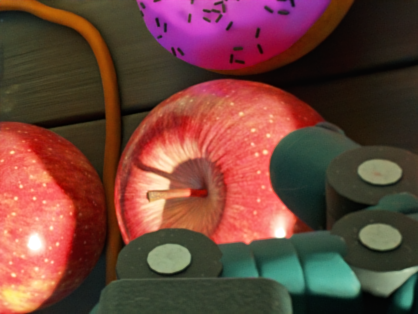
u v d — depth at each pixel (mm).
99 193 384
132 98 402
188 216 296
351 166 176
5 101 464
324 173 179
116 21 414
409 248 139
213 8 333
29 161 364
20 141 371
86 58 425
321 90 335
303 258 140
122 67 408
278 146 192
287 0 311
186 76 381
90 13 427
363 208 166
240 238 273
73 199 366
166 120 298
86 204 372
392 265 136
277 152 191
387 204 163
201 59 339
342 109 328
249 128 279
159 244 146
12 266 354
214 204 287
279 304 63
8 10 471
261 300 63
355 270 137
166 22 348
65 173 370
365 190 168
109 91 403
